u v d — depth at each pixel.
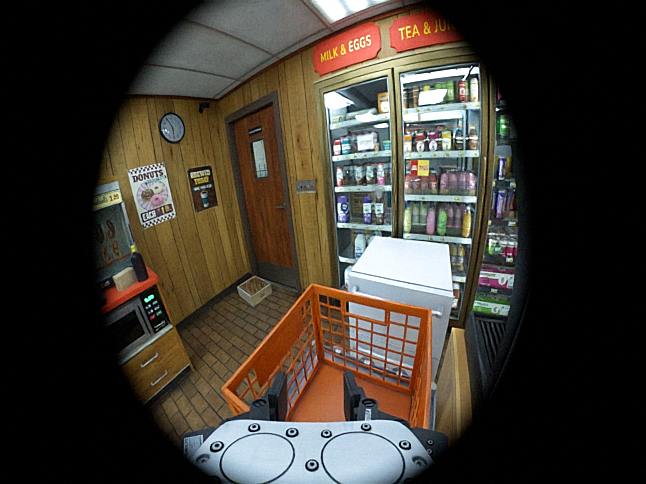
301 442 0.065
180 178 2.027
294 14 1.119
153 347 1.255
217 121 2.372
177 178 1.996
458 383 0.355
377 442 0.063
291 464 0.053
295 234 2.257
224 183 2.566
